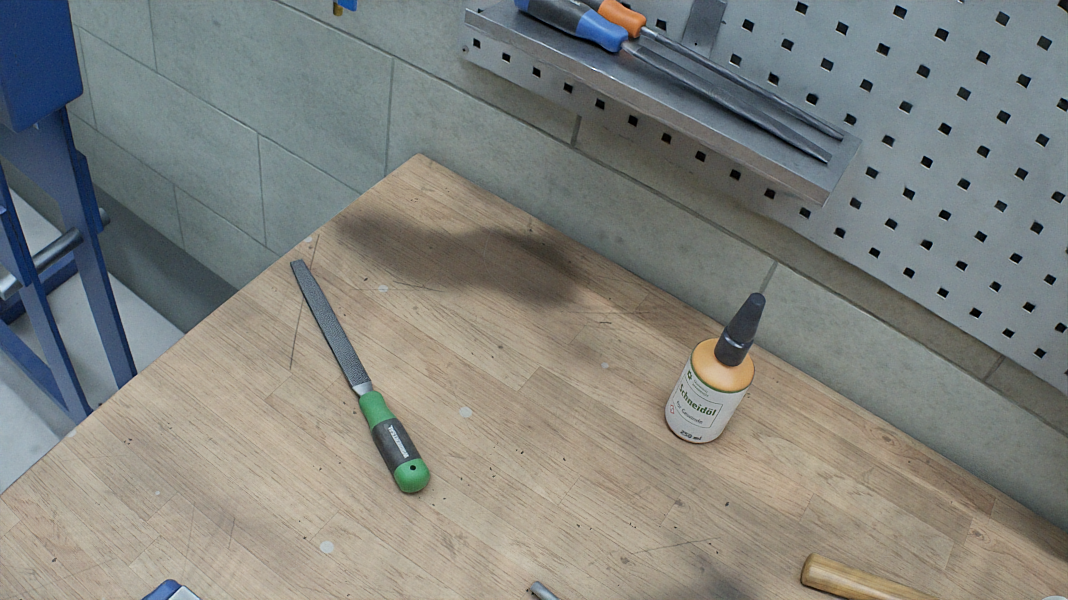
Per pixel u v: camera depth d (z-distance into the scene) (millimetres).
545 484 806
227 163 1367
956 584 787
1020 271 697
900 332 839
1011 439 827
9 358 1777
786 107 716
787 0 682
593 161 940
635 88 682
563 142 947
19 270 1031
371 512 759
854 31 664
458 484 792
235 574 697
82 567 671
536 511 785
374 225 991
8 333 1660
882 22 645
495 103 968
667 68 713
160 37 1267
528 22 752
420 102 1034
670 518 800
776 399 913
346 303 911
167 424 780
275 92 1182
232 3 1118
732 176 849
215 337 855
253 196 1379
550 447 833
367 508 761
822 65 721
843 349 895
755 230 872
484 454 817
